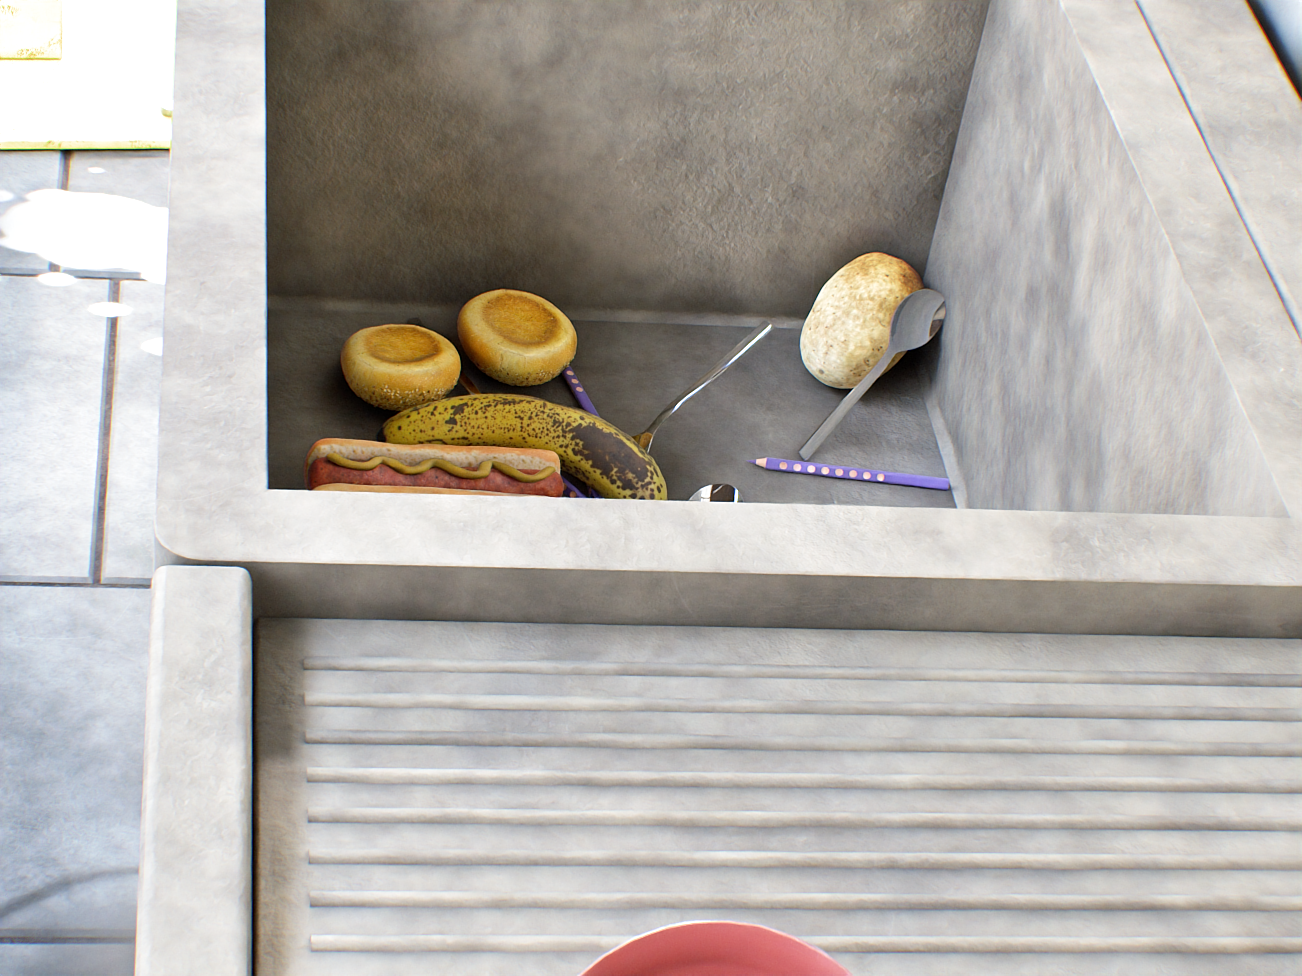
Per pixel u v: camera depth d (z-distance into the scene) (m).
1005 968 1.007
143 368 2.499
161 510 1.118
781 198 1.760
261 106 1.365
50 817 2.062
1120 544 1.178
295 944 0.975
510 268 1.770
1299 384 1.288
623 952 0.880
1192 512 1.324
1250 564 1.179
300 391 1.698
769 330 1.666
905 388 1.779
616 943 0.991
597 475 1.624
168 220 1.279
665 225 1.763
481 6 1.652
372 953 0.976
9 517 2.319
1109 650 1.169
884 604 1.154
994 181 1.665
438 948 0.980
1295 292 1.349
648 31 1.675
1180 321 1.351
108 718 2.150
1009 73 1.644
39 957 1.958
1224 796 1.100
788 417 1.739
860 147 1.743
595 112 1.706
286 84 1.670
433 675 1.104
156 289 2.595
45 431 2.413
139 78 2.854
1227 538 1.191
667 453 1.695
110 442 2.417
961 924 1.023
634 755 1.078
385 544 1.119
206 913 0.956
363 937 0.978
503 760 1.067
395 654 1.111
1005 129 1.648
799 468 1.693
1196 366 1.327
